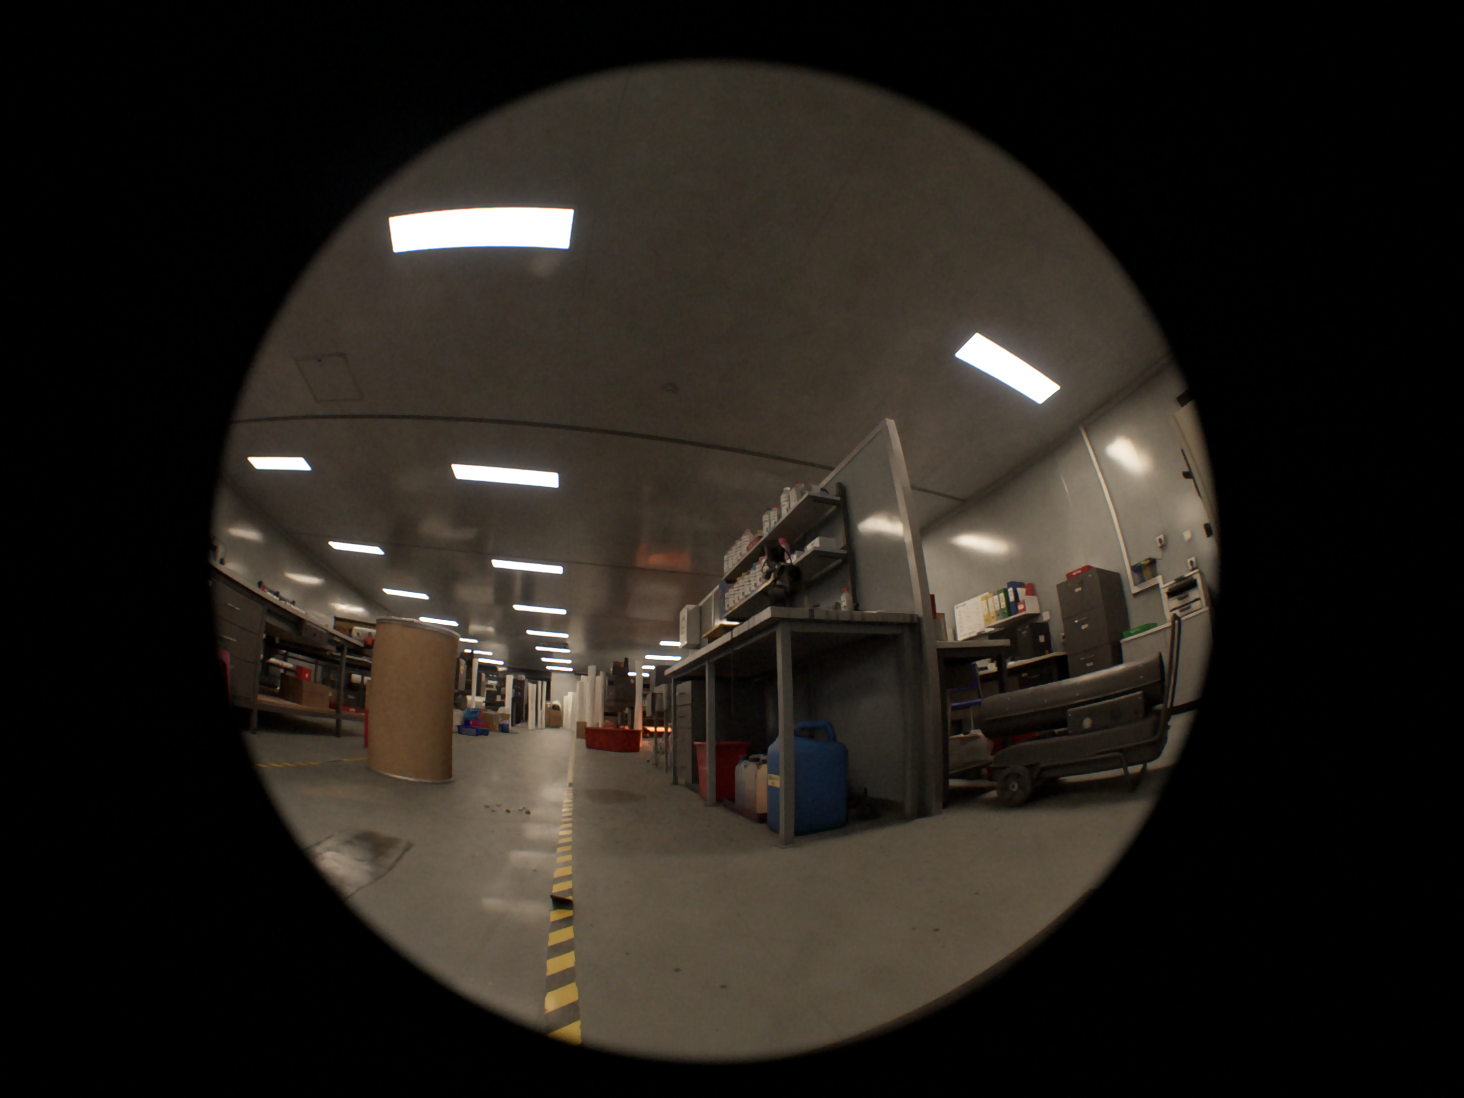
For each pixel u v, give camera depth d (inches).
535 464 166.20
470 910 24.12
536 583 308.76
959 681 81.81
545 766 141.70
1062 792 48.49
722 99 47.00
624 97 45.20
